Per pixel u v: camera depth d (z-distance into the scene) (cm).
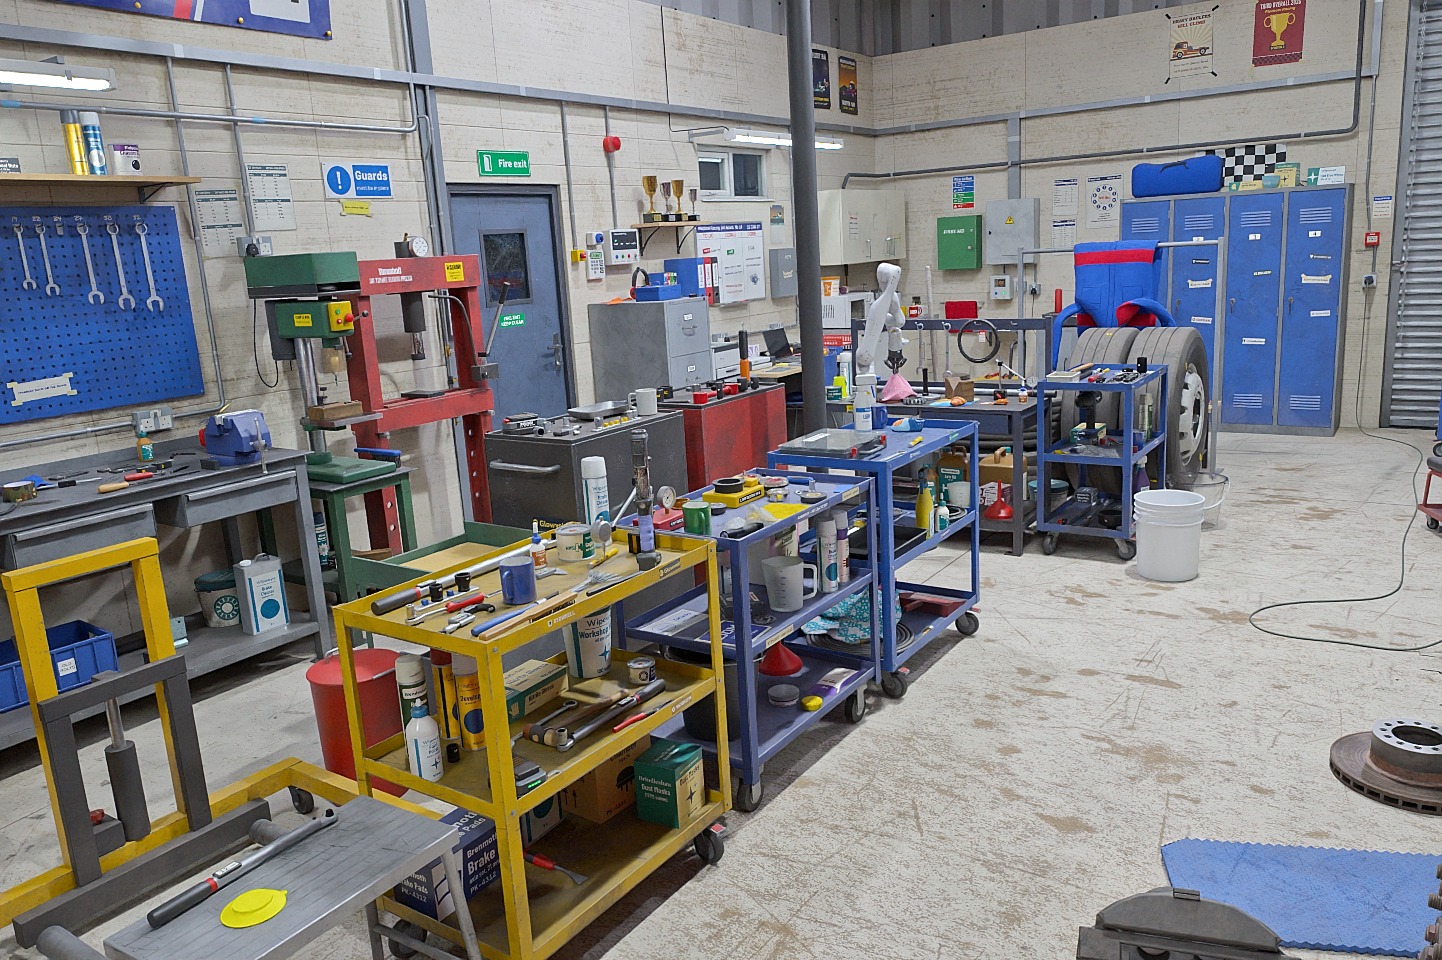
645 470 256.3
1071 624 437.4
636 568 263.2
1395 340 774.0
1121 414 585.0
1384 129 747.4
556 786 227.6
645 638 310.4
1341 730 334.9
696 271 708.0
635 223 696.4
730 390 450.0
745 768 298.0
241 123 469.3
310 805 320.1
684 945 250.7
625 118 681.1
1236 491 631.8
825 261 869.8
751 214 808.4
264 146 479.0
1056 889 263.4
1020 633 431.0
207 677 436.4
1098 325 679.8
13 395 400.2
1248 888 256.3
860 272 961.5
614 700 268.9
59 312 411.4
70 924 264.0
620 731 254.4
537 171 619.9
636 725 249.3
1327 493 615.2
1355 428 791.5
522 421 379.1
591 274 660.1
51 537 355.0
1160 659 397.3
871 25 938.9
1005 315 930.7
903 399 558.6
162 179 416.8
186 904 190.5
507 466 369.4
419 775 233.6
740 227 794.4
